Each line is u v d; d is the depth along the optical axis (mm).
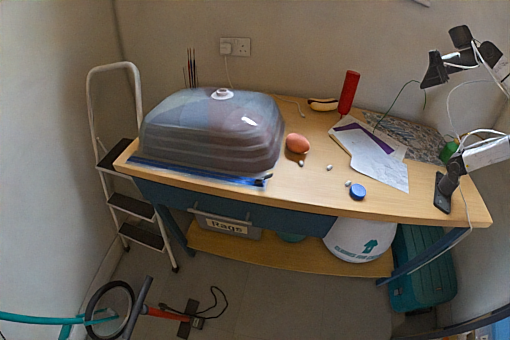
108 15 668
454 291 668
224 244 1068
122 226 1044
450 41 511
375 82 778
